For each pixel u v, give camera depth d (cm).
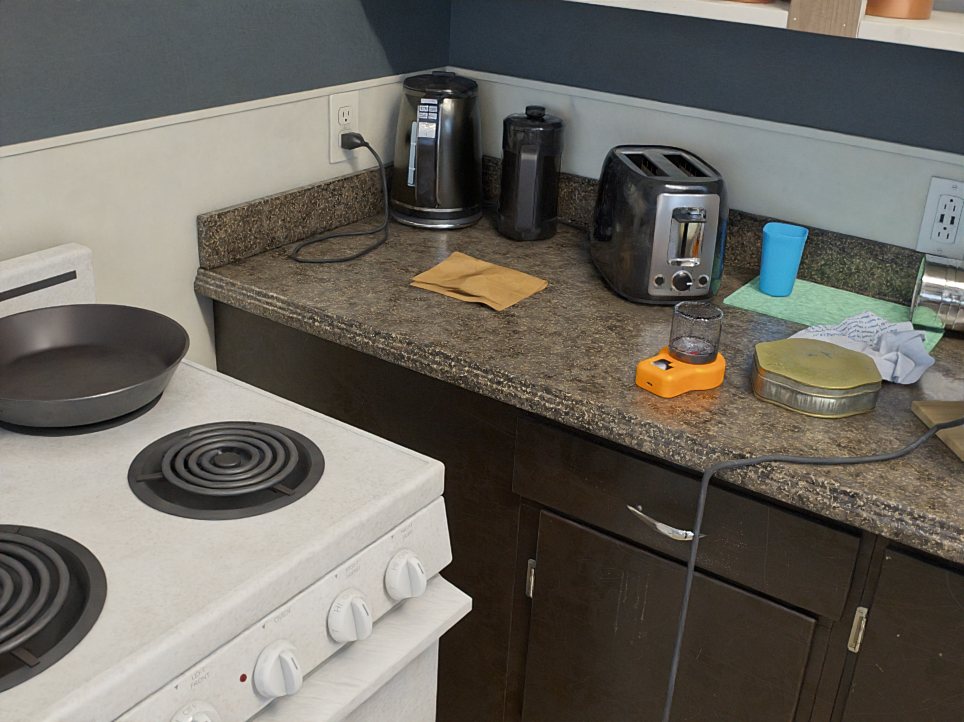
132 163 144.5
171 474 103.8
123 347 128.7
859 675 118.4
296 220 172.0
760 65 164.5
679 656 132.3
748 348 142.9
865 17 130.5
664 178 151.0
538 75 187.6
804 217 167.6
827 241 165.6
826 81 159.5
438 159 172.7
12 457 107.4
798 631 121.2
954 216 153.9
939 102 151.3
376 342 142.2
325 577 98.8
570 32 181.4
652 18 172.2
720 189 149.7
